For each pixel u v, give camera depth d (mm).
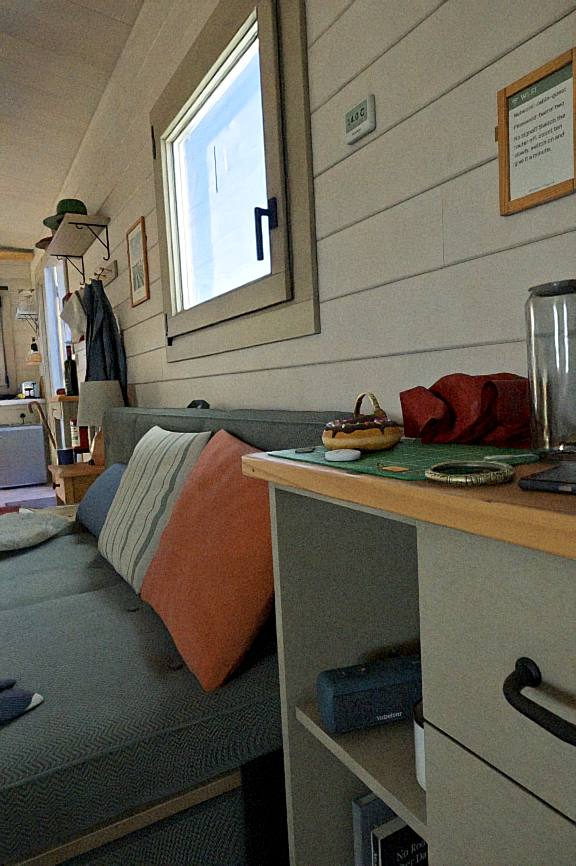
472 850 470
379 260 1132
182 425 1558
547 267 813
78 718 806
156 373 2503
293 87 1317
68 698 861
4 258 5810
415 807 599
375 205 1128
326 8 1212
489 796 448
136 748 773
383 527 866
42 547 1706
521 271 851
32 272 6101
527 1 805
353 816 827
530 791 418
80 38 2472
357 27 1130
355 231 1192
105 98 2860
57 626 1119
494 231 888
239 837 865
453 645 469
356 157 1168
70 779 728
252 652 985
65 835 737
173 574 1030
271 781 868
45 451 5980
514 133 832
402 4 1018
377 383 1170
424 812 592
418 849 811
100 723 792
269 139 1396
